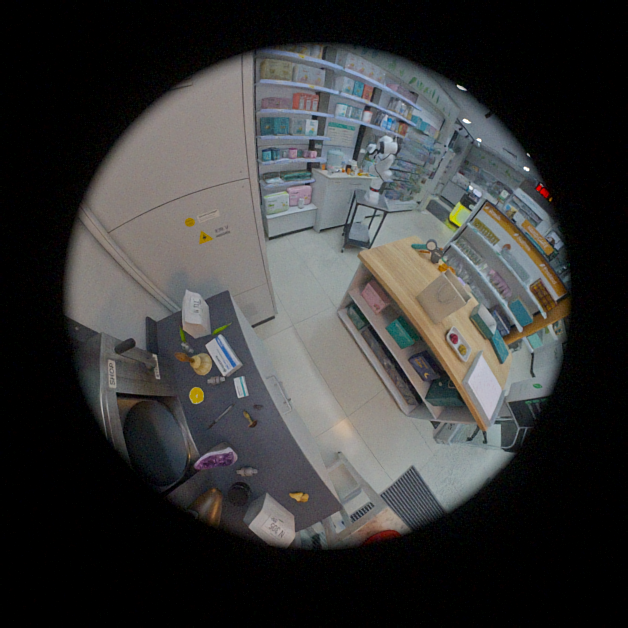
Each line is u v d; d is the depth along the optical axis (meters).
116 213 0.265
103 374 0.157
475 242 1.560
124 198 0.257
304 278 1.890
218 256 0.684
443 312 0.670
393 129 1.530
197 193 0.418
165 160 0.271
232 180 0.456
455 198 4.939
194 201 0.433
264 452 0.361
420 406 1.102
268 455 0.358
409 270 0.928
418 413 1.024
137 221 0.337
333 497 0.293
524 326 1.108
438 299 0.680
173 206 0.395
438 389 0.823
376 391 1.307
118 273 0.350
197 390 0.425
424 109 1.432
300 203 1.947
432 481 0.785
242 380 0.464
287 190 1.828
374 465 0.928
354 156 1.949
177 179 0.339
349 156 1.938
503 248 1.161
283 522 0.193
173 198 0.376
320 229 2.395
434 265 1.007
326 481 0.367
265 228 2.115
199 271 0.678
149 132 0.182
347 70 0.726
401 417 1.178
